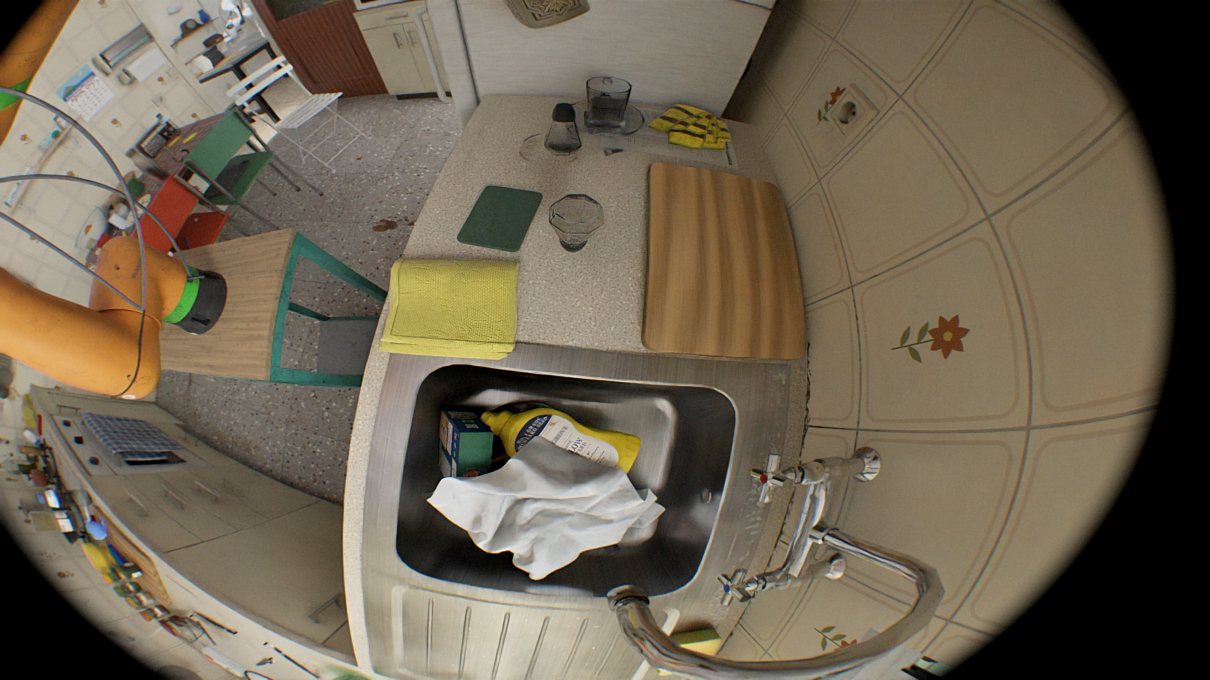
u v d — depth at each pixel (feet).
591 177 1.627
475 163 1.677
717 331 1.248
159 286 1.034
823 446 0.952
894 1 0.377
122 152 2.354
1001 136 0.292
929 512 0.355
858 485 0.683
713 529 0.959
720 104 1.843
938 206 0.602
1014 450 0.208
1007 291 0.361
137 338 0.787
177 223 2.638
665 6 1.162
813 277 1.298
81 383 0.434
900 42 0.494
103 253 0.749
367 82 6.209
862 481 0.667
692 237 1.418
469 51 1.649
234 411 3.706
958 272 0.538
